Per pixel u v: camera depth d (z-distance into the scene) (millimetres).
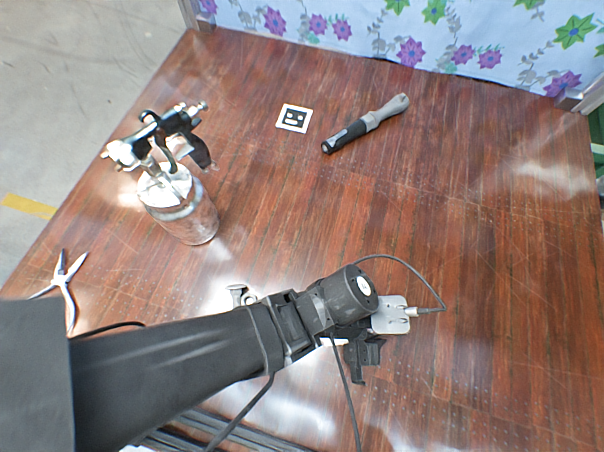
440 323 493
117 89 1827
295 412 438
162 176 392
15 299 106
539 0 564
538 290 519
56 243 540
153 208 425
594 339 487
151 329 156
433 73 740
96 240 544
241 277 520
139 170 608
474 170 621
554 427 436
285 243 547
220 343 192
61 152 1627
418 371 463
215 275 521
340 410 440
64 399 99
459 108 693
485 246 551
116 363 130
